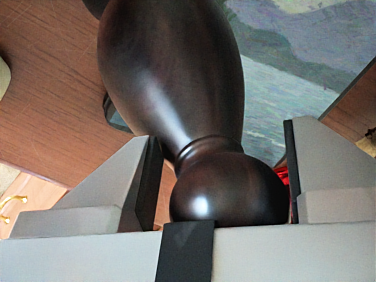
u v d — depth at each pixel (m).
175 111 0.119
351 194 0.078
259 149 0.314
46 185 1.095
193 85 0.120
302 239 0.061
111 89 0.143
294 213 0.095
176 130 0.118
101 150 0.319
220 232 0.066
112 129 0.307
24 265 0.073
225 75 0.124
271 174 0.101
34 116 0.292
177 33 0.129
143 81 0.127
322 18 0.251
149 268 0.065
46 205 1.050
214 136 0.113
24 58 0.263
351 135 0.339
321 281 0.056
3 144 0.305
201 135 0.115
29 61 0.265
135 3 0.141
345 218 0.075
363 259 0.056
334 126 0.331
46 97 0.283
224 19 0.142
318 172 0.089
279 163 0.327
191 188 0.101
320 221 0.076
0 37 0.253
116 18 0.144
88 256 0.070
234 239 0.064
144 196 0.106
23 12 0.245
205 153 0.111
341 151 0.093
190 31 0.129
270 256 0.061
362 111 0.324
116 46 0.140
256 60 0.264
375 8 0.250
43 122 0.296
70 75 0.275
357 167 0.087
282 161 0.326
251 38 0.254
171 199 0.107
